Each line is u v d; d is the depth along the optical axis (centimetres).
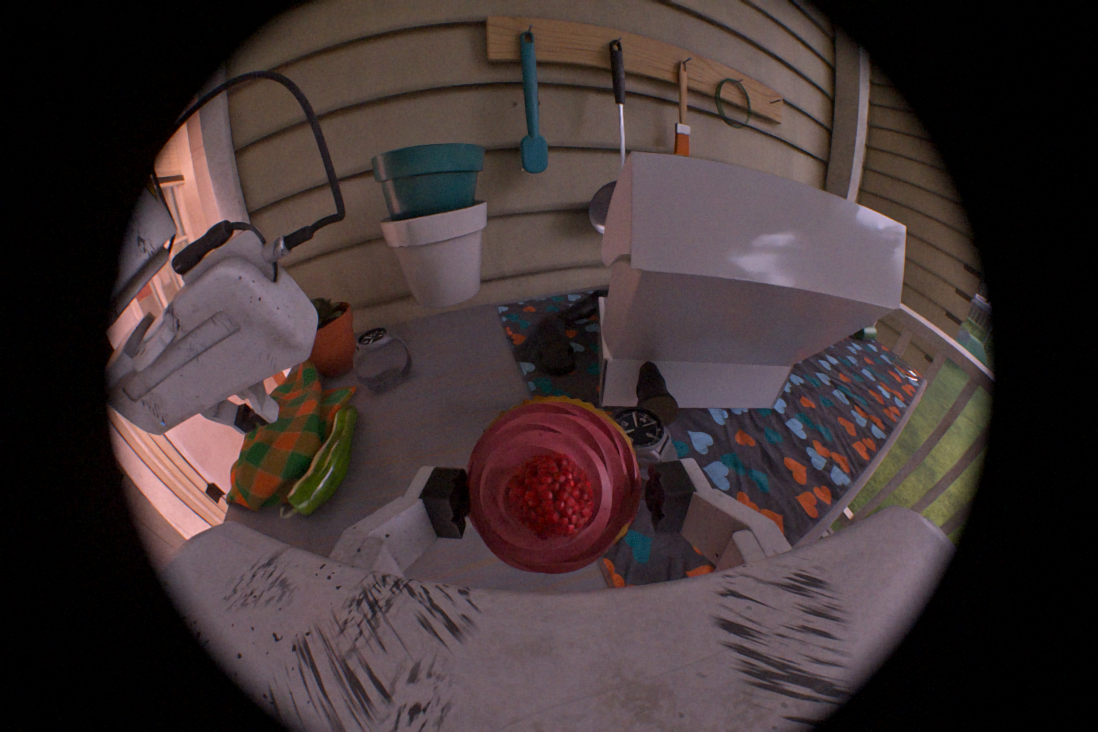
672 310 18.1
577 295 56.0
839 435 25.6
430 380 37.2
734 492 22.7
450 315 51.6
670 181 12.8
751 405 30.4
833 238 12.1
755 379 28.1
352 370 39.5
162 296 54.7
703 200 12.8
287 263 38.7
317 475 21.4
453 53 29.8
